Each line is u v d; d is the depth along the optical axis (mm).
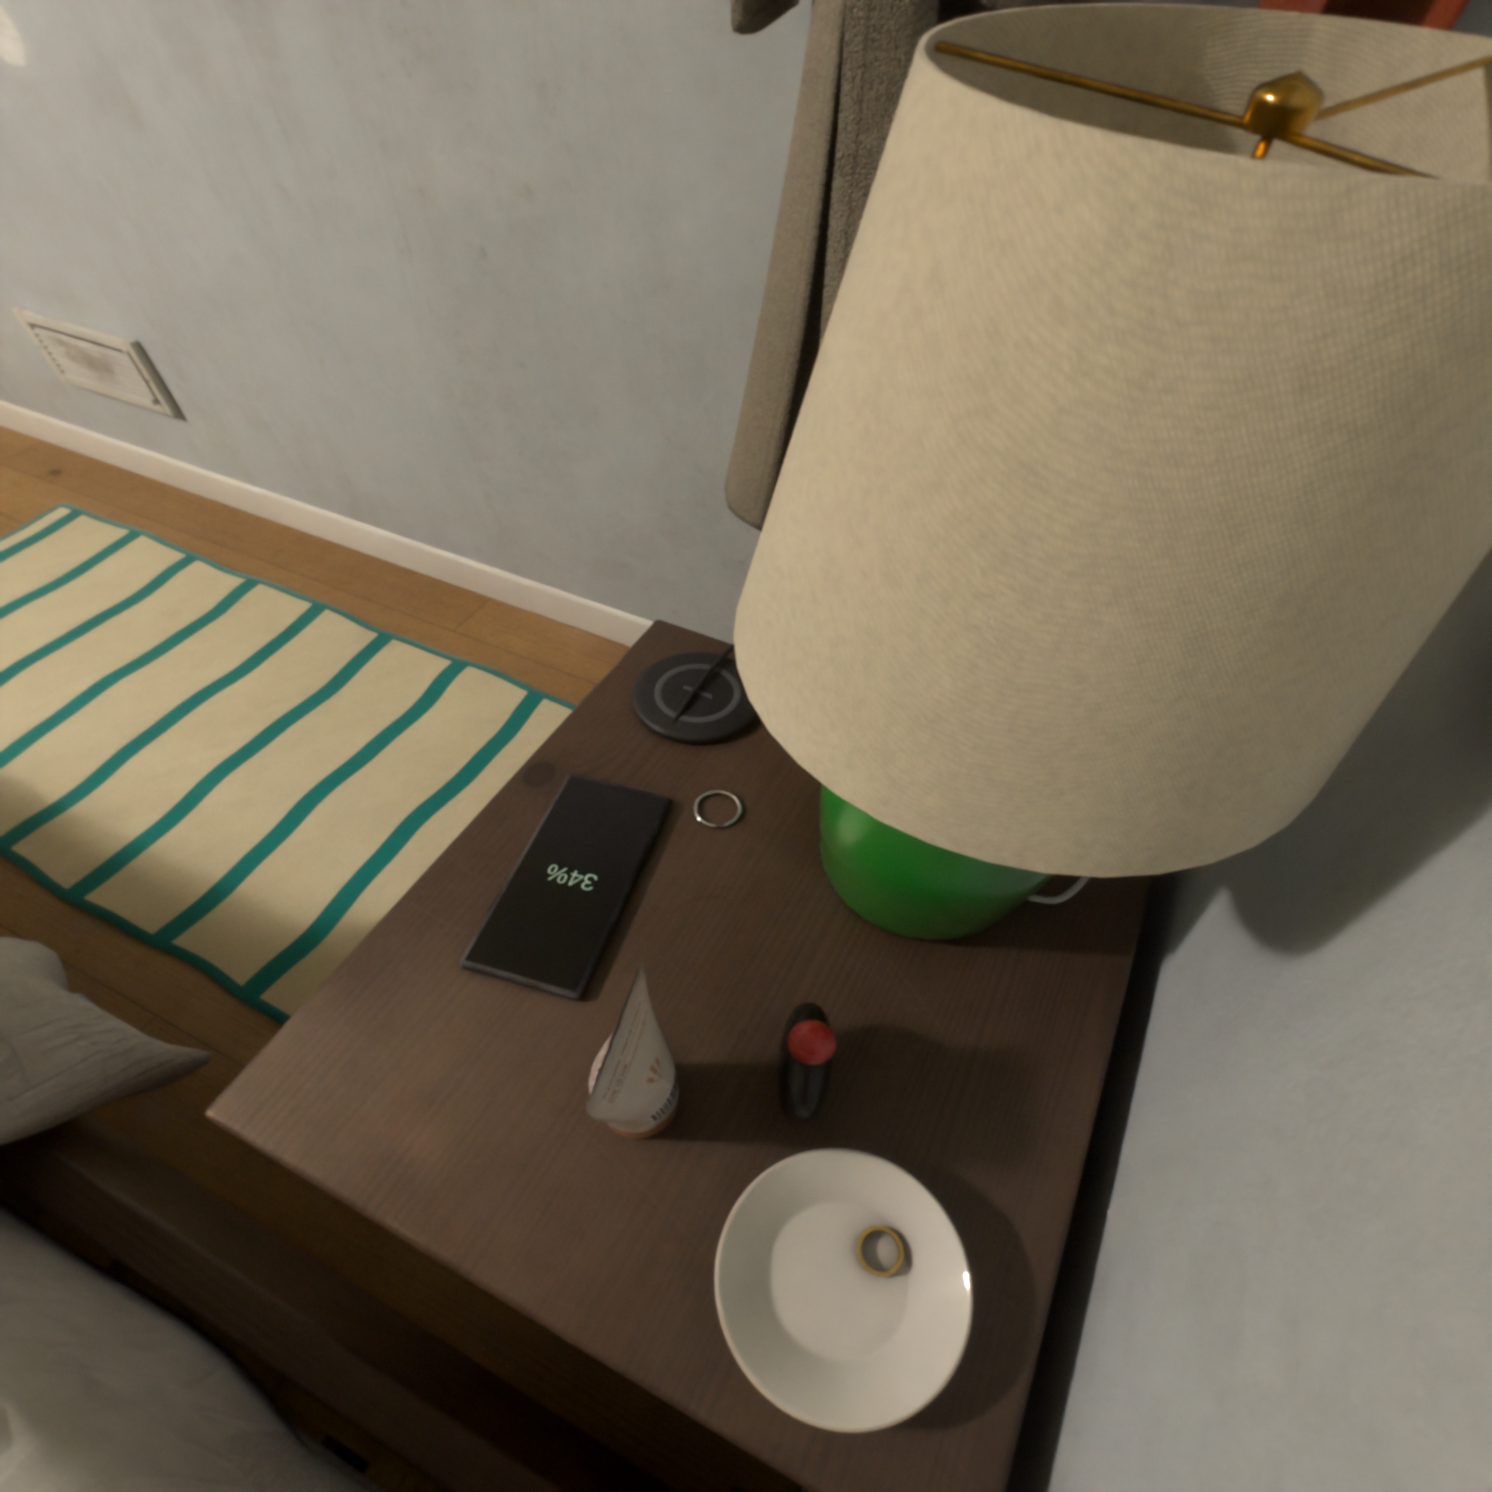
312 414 1355
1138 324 158
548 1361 807
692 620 1335
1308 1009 315
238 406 1430
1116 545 187
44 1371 373
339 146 944
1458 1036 234
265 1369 535
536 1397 789
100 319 1409
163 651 1420
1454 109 224
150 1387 427
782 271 687
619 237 880
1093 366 166
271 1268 583
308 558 1599
